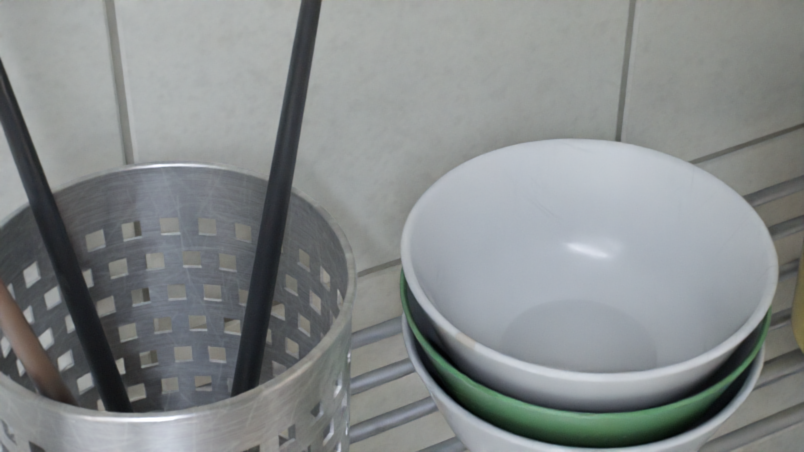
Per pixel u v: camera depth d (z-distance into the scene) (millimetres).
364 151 593
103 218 467
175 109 541
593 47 618
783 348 800
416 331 493
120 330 586
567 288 549
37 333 469
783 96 689
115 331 492
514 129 623
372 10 557
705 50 649
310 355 402
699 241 532
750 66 668
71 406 388
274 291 481
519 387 473
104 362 465
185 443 394
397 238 627
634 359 526
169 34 523
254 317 461
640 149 540
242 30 536
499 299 541
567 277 551
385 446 696
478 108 608
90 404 501
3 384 394
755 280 501
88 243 556
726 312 513
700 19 638
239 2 529
